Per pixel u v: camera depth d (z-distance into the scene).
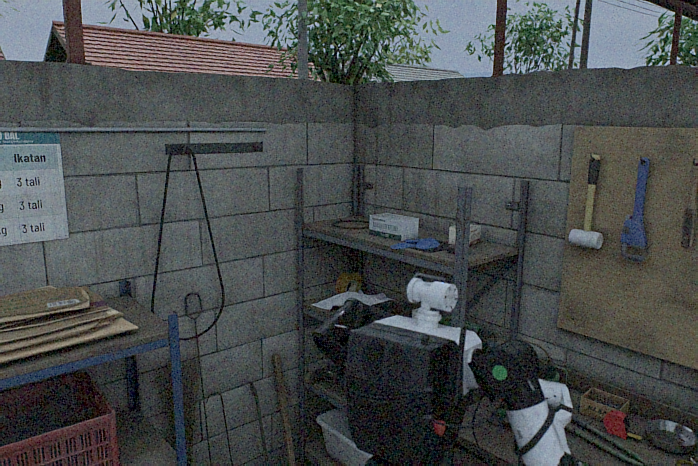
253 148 2.451
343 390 2.506
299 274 2.670
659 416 1.805
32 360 1.567
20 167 1.865
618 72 1.792
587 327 1.950
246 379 2.636
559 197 2.008
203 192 2.334
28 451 1.615
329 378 2.754
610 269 1.861
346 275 2.698
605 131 1.816
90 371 2.137
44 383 1.959
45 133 1.899
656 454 1.632
